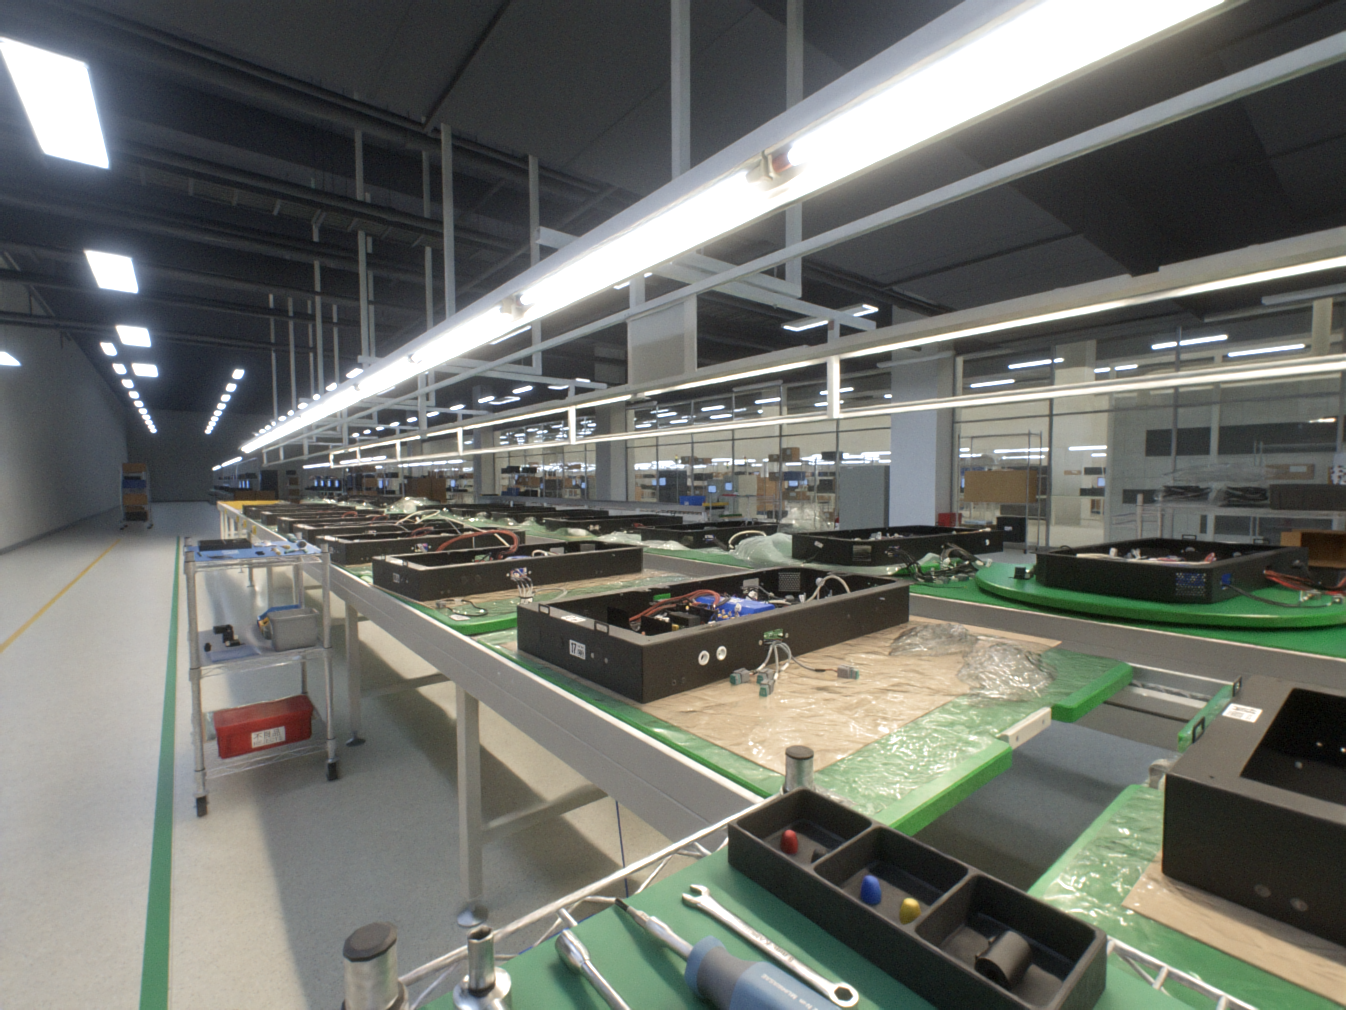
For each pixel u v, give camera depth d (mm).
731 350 13132
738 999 289
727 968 308
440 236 6140
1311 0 4047
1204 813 546
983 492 10062
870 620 1467
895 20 3415
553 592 2050
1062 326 8435
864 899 389
